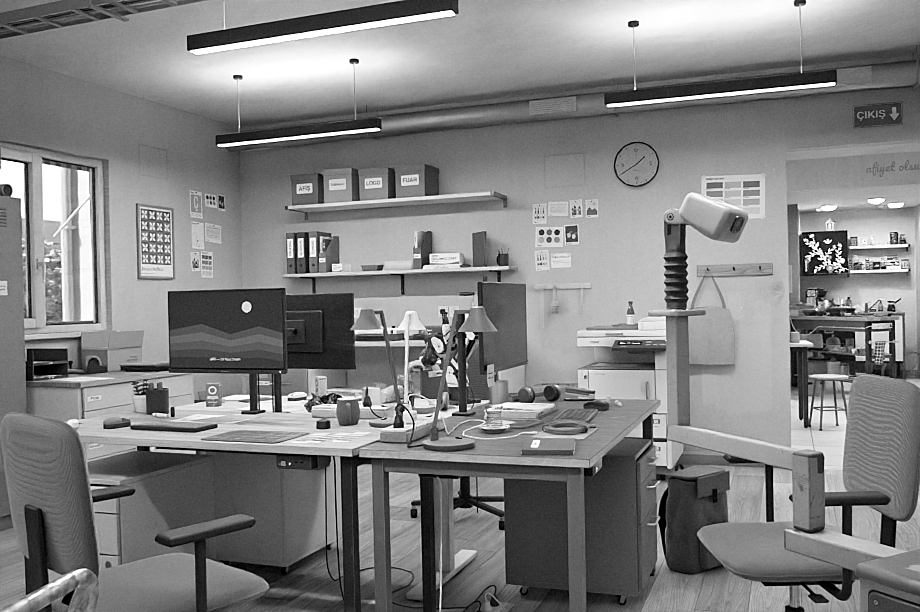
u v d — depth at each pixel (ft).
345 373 22.614
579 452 7.951
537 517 10.915
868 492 7.114
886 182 30.712
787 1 14.528
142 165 20.234
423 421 9.269
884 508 7.743
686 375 3.928
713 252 19.432
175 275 21.281
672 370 3.930
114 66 17.539
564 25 15.623
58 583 3.136
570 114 19.933
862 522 14.249
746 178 19.148
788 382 18.909
